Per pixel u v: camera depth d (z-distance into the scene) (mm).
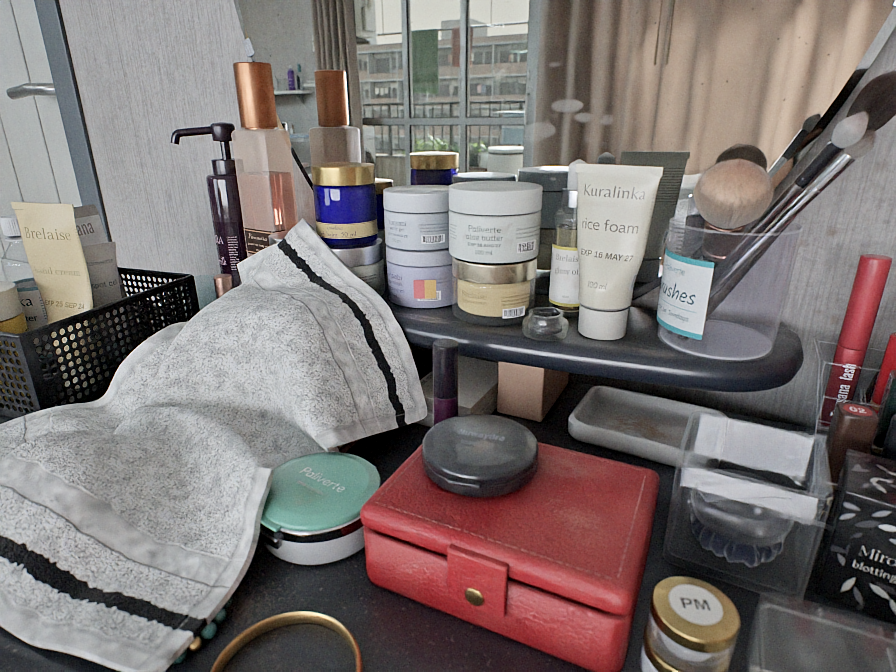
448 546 271
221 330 421
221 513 334
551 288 461
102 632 266
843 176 413
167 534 326
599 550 260
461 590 271
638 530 273
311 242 478
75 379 524
